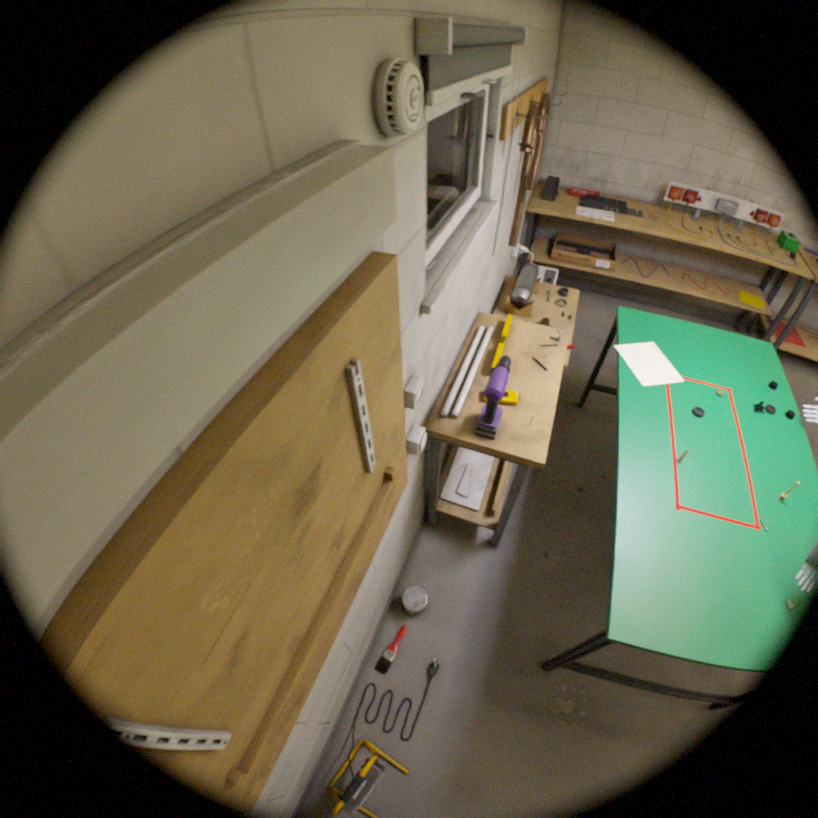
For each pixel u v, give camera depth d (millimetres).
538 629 1703
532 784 1291
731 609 1009
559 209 2688
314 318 531
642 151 2613
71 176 211
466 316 1650
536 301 2412
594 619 1719
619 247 3190
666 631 989
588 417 2545
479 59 842
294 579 610
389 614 1766
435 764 1362
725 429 1462
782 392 1595
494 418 1363
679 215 2694
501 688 1546
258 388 442
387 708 1505
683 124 2366
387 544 1388
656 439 1439
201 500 362
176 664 373
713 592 1049
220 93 296
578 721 1441
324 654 868
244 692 534
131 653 309
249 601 492
